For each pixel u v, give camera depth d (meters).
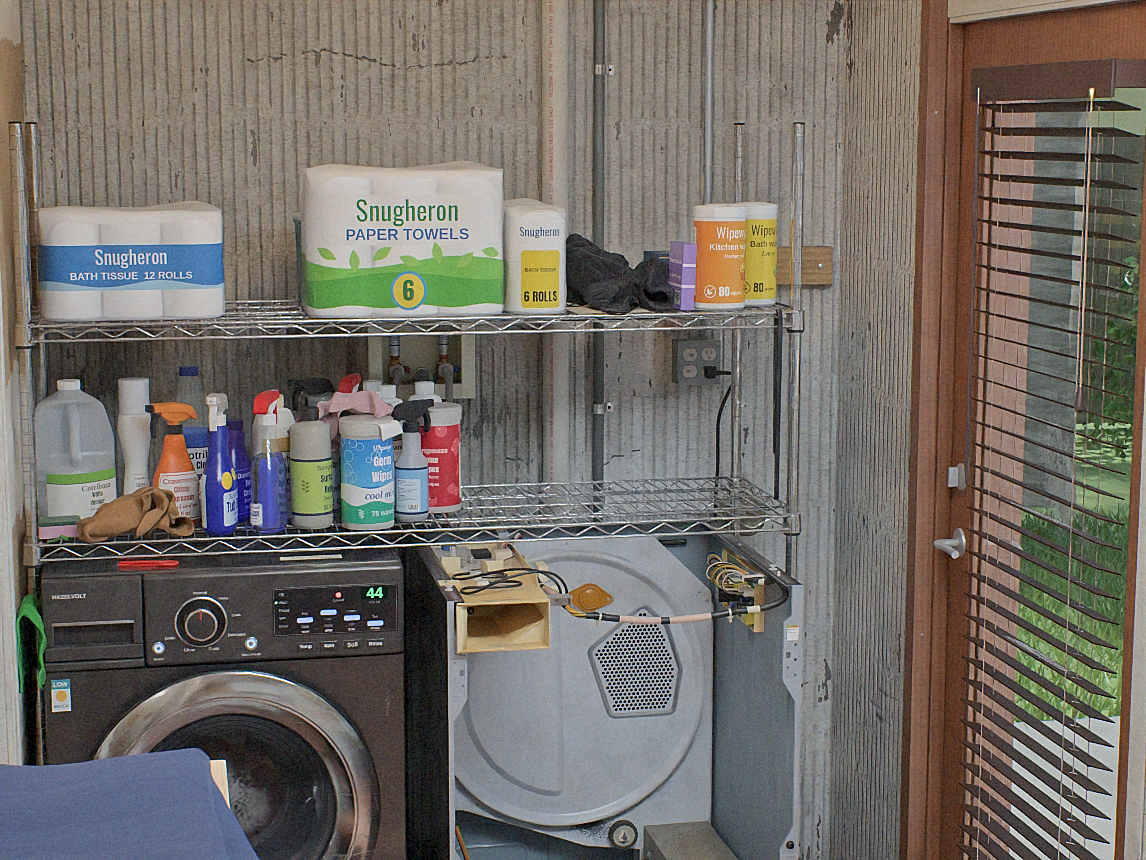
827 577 4.832
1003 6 3.750
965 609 4.112
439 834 3.870
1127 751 3.421
